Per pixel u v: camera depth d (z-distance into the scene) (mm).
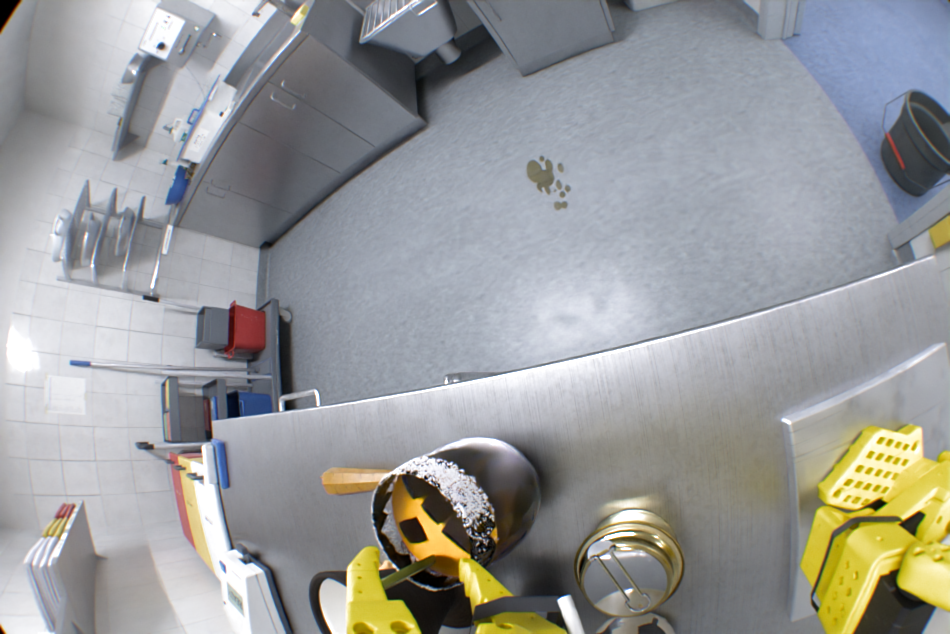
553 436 236
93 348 1048
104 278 1153
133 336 1318
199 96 1284
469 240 1396
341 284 1808
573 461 226
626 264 1068
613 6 1145
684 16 958
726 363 182
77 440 832
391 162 1736
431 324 1444
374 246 1699
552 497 229
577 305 1140
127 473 1077
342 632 193
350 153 1633
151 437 1296
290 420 412
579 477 222
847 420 120
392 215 1661
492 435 260
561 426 234
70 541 288
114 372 1160
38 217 654
